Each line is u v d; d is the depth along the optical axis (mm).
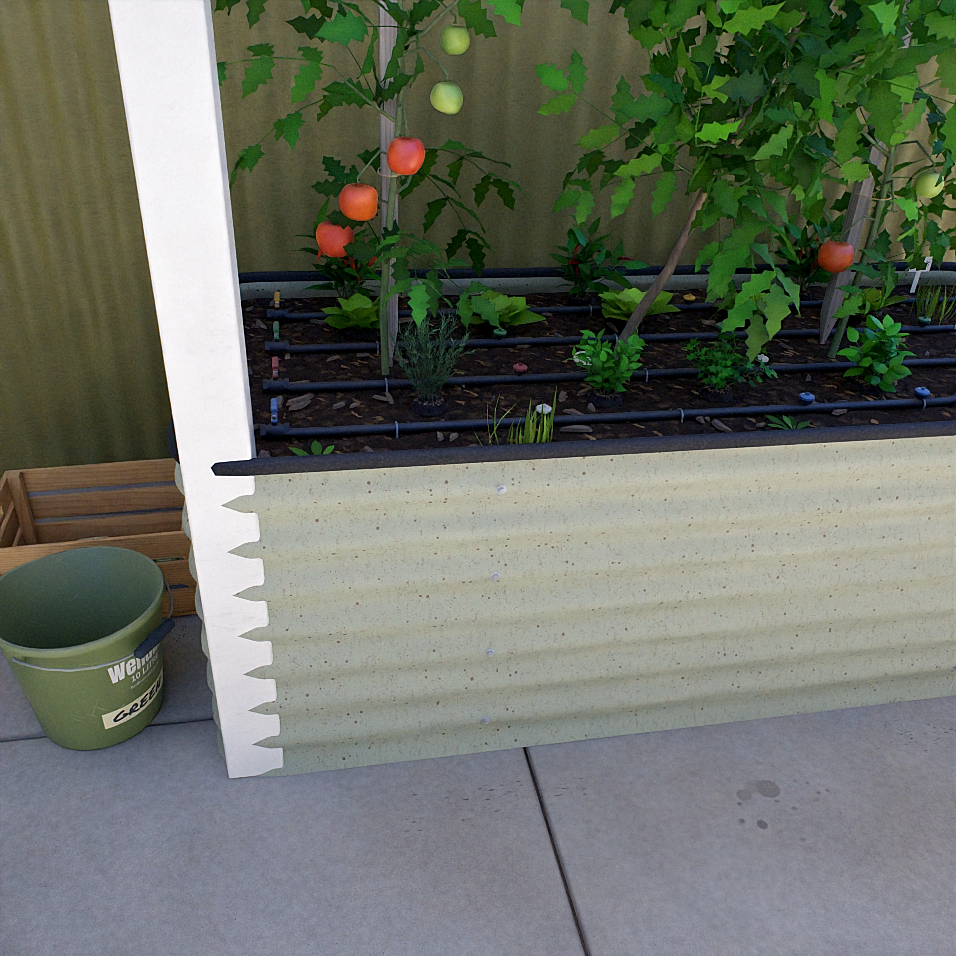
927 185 1434
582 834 1342
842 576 1423
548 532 1257
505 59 1808
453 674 1383
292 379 1454
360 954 1165
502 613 1320
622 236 2054
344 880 1257
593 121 1915
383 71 1292
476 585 1295
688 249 2108
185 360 1025
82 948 1156
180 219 942
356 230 1942
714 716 1548
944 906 1263
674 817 1377
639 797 1408
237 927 1190
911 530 1403
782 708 1573
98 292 1891
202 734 1481
